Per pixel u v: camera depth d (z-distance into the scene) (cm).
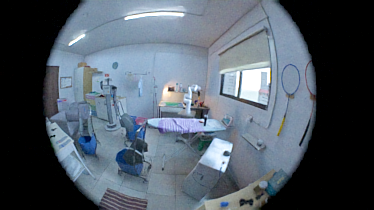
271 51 50.4
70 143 31.7
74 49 127.7
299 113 22.2
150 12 100.3
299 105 23.1
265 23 43.3
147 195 58.4
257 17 50.5
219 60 178.4
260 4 32.2
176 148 174.2
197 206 46.8
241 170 73.0
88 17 51.1
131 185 66.9
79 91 193.1
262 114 68.7
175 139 208.9
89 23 68.0
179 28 160.6
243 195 20.4
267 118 60.4
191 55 257.8
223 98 166.2
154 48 247.2
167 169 113.9
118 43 211.9
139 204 40.6
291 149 20.6
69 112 89.5
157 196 60.2
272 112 53.8
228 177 89.0
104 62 238.9
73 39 78.8
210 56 241.1
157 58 253.7
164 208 42.9
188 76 268.6
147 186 73.5
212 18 109.4
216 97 198.9
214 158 59.3
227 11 80.1
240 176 68.9
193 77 269.9
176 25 148.8
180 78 268.3
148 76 261.5
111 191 42.1
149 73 260.1
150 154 144.4
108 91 181.4
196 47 253.8
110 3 50.2
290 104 33.3
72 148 32.9
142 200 48.0
